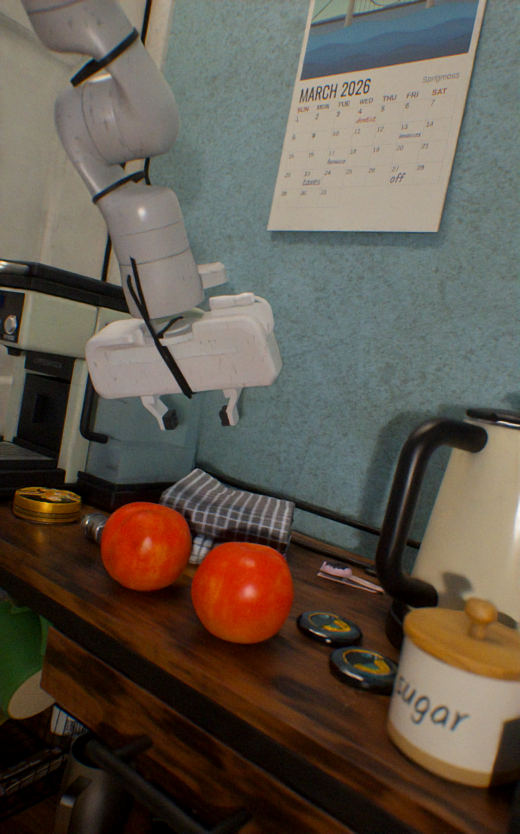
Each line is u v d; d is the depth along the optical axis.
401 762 0.380
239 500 0.711
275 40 1.020
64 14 0.464
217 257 1.073
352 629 0.549
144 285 0.578
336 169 0.929
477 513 0.518
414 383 0.844
